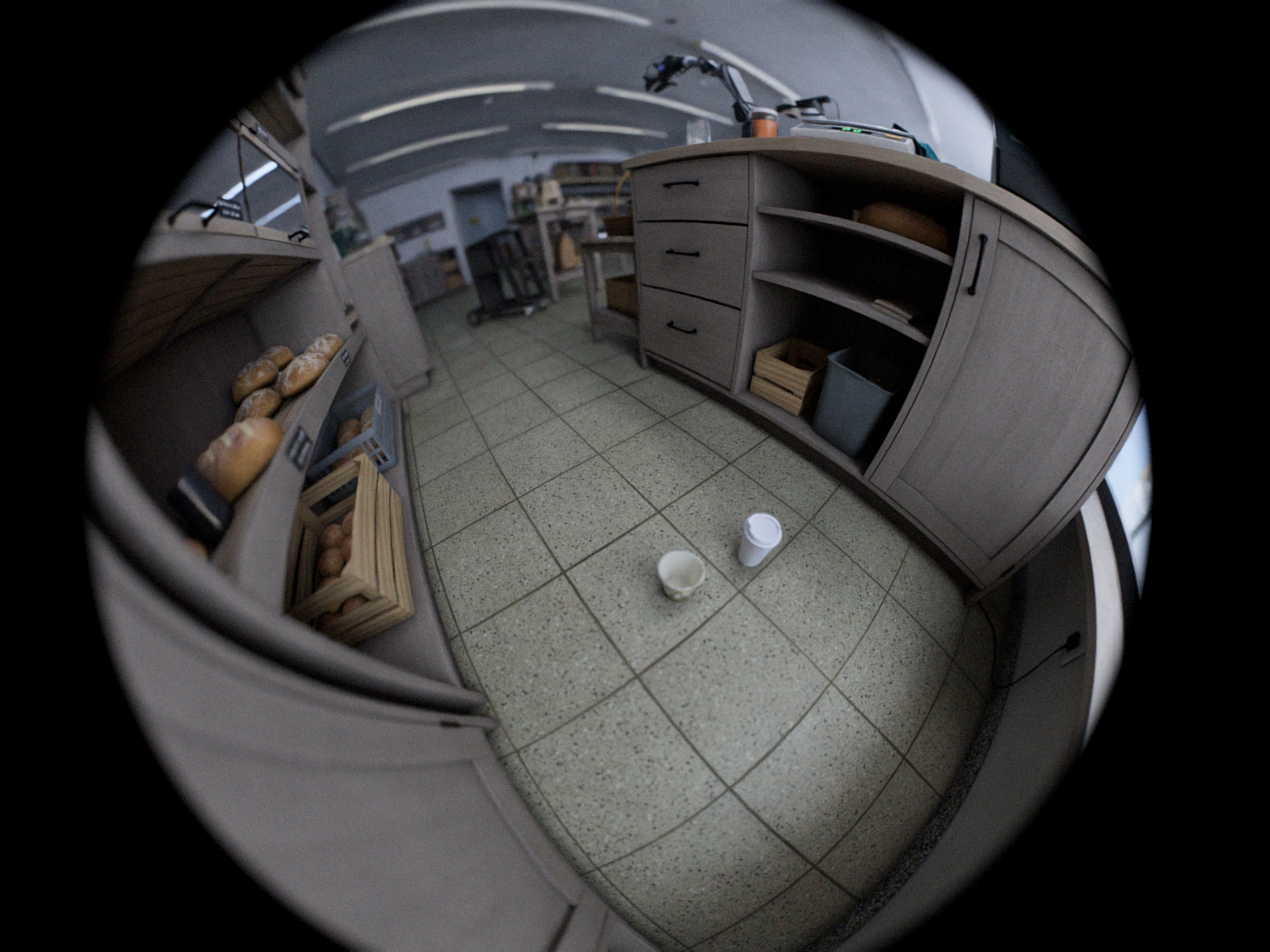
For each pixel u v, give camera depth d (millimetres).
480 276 2058
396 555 589
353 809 95
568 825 339
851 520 721
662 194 703
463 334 2188
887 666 448
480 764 319
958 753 225
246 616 119
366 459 625
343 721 162
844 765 337
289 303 521
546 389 1315
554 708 506
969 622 429
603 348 1573
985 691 286
